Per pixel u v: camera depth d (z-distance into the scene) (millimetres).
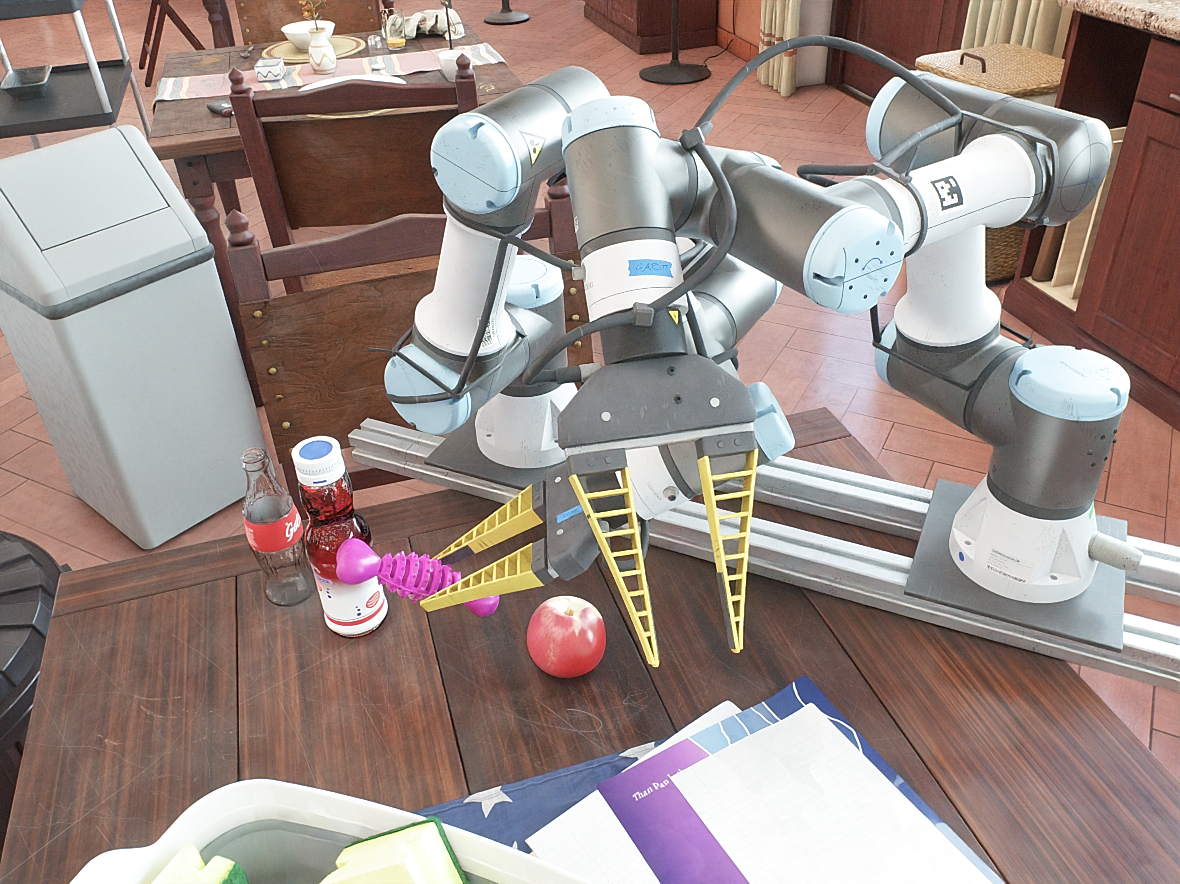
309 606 969
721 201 631
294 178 1915
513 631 930
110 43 6296
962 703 840
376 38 2576
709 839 739
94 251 1868
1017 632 882
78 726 858
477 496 1101
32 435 2590
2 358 2940
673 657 896
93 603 984
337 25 3295
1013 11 3180
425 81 2518
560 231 1296
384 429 1147
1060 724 819
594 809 764
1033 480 825
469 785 793
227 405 2187
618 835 744
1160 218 2315
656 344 589
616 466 591
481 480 1081
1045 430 796
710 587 968
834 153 4100
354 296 1264
